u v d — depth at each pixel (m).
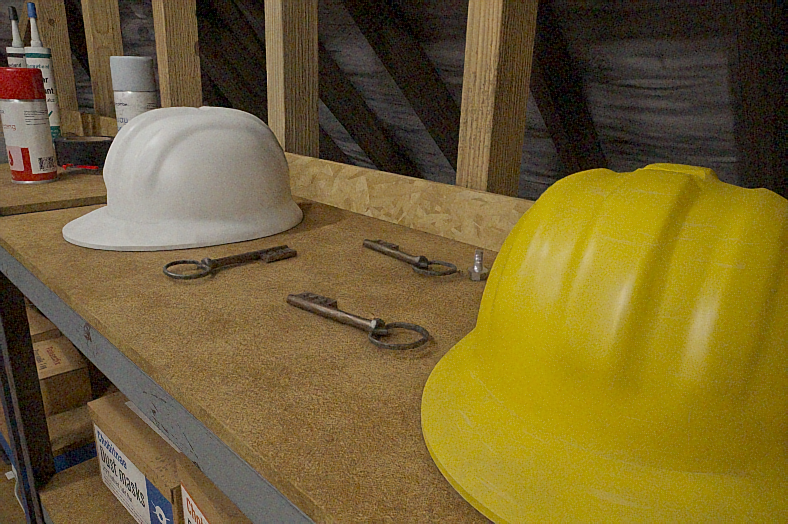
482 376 0.317
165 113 0.634
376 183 0.761
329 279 0.527
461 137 0.663
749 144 0.985
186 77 1.172
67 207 0.803
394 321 0.442
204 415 0.321
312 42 0.903
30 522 0.872
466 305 0.479
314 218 0.746
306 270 0.549
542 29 1.081
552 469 0.254
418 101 1.463
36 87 0.864
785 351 0.245
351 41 1.569
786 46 0.854
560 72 1.165
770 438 0.250
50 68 1.223
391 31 1.334
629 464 0.252
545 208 0.302
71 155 1.032
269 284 0.509
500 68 0.616
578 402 0.261
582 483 0.246
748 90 0.889
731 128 1.108
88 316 0.443
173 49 1.139
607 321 0.247
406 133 1.882
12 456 0.893
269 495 0.284
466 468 0.265
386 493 0.260
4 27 1.963
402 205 0.735
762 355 0.242
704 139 1.167
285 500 0.272
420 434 0.304
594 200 0.290
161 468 0.652
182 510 0.640
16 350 0.749
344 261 0.579
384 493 0.260
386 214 0.759
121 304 0.455
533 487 0.248
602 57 1.126
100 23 1.387
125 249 0.583
